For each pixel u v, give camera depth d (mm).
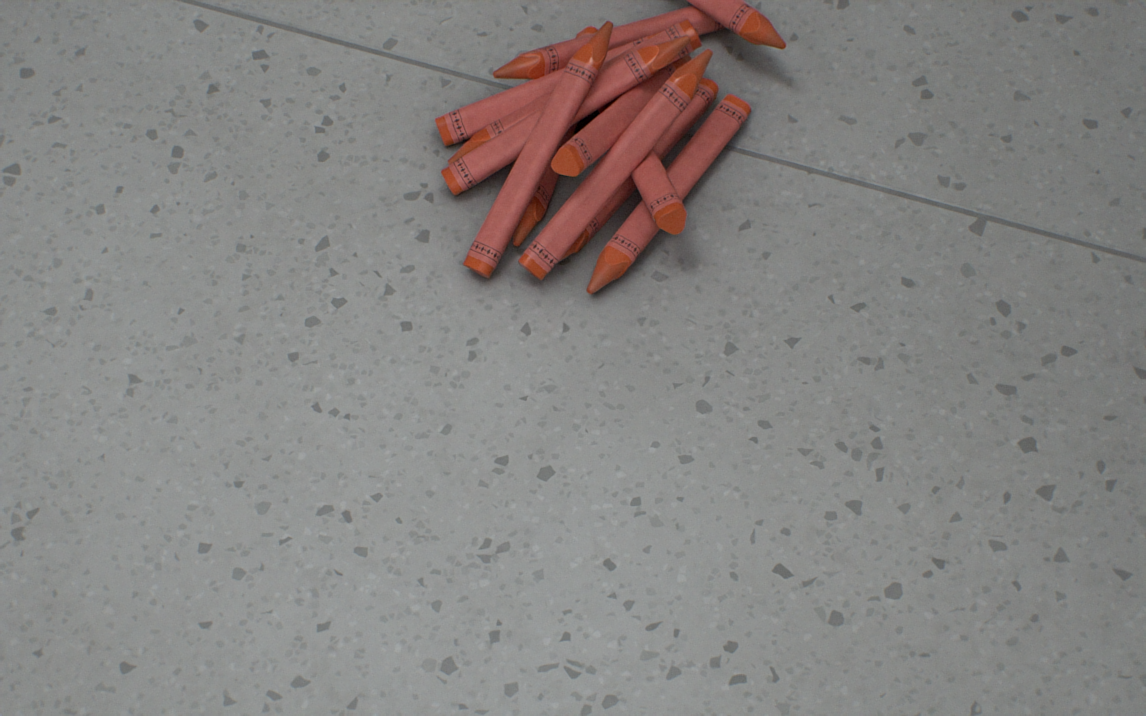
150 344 978
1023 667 909
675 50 1000
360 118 1036
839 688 904
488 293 992
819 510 942
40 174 1021
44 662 907
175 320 984
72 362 974
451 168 1009
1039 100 1043
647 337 981
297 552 931
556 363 975
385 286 993
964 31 1062
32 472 948
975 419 963
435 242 1004
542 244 981
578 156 966
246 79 1047
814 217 1012
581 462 952
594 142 976
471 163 1007
